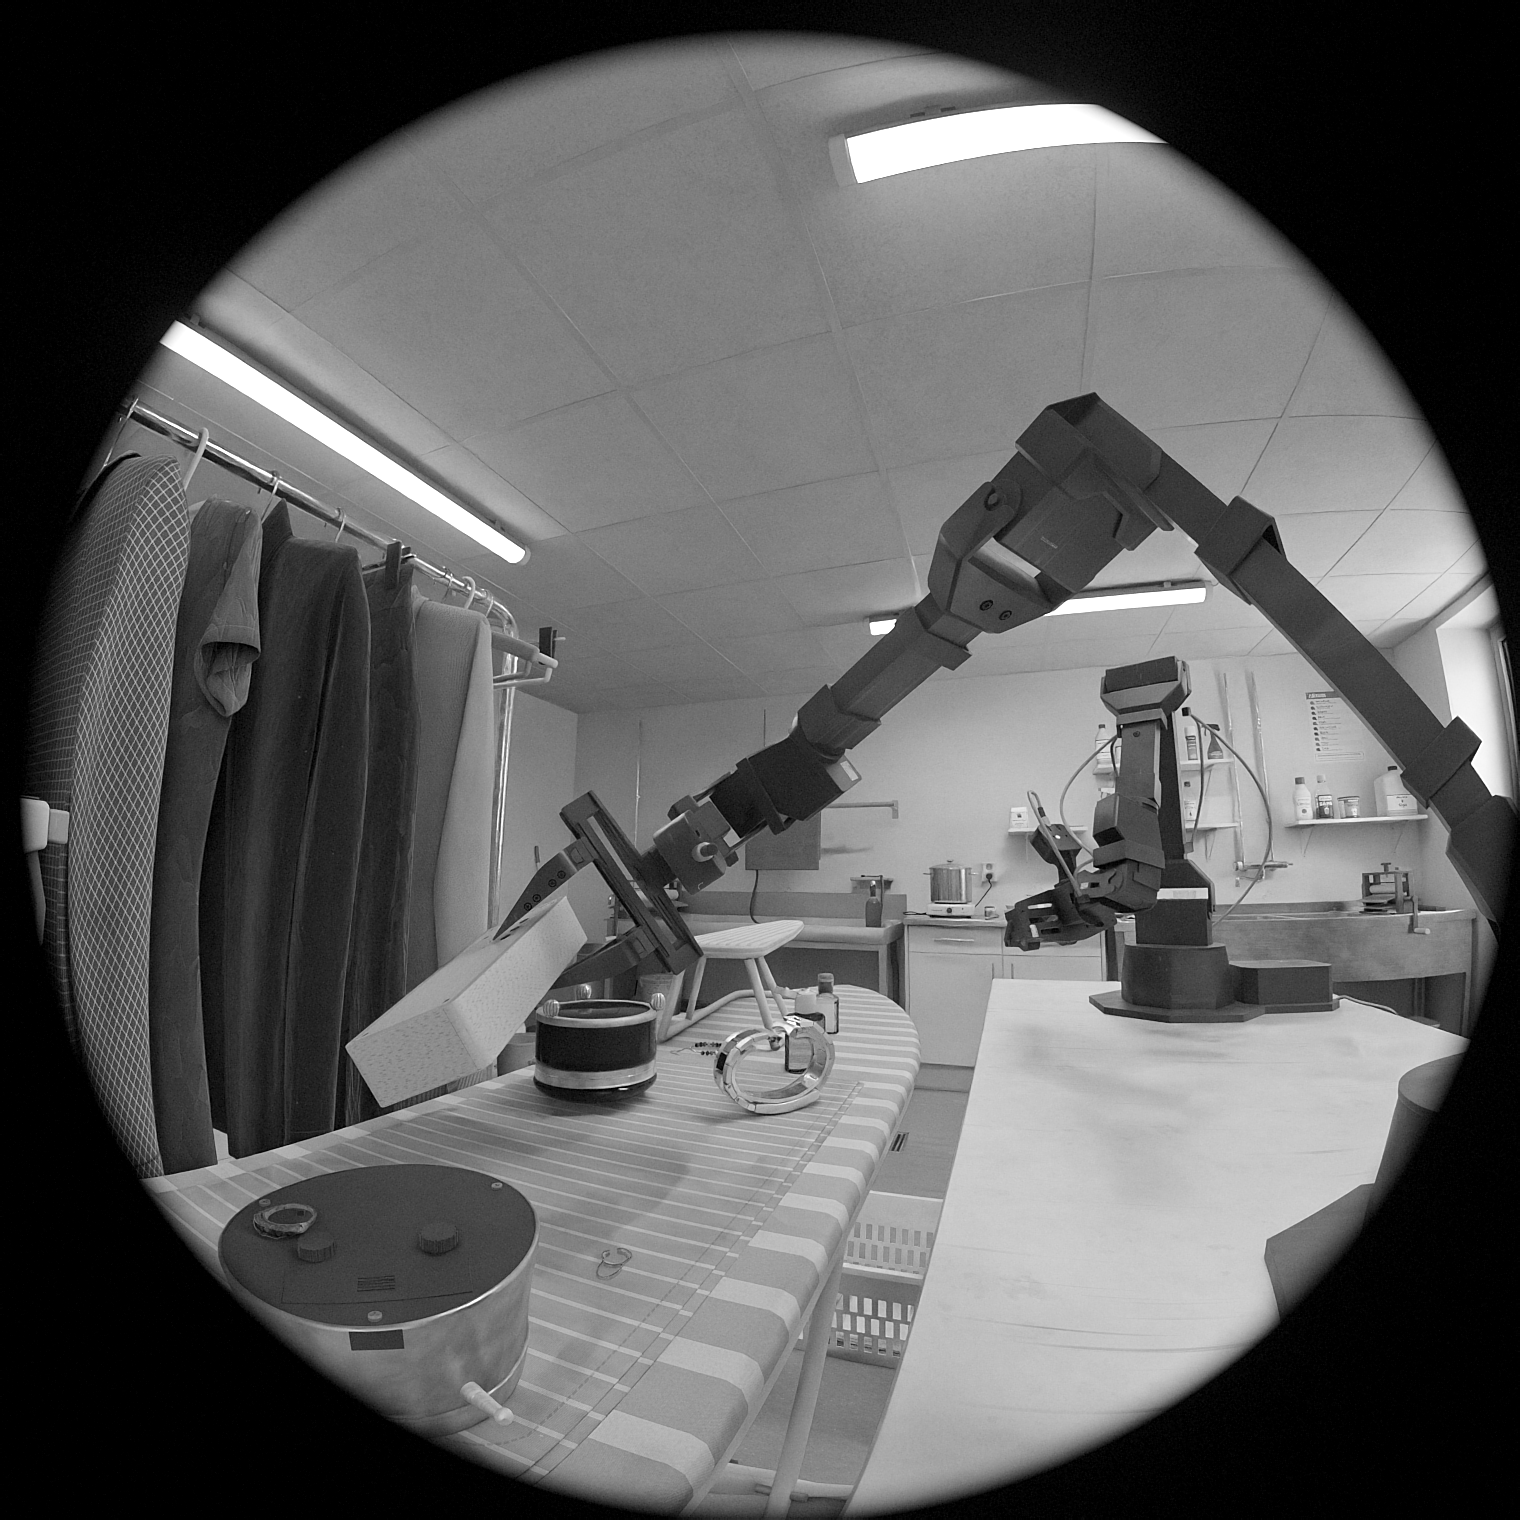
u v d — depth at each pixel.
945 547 0.346
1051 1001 0.866
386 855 0.690
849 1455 1.009
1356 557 2.365
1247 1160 0.329
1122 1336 0.194
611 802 4.890
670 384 1.671
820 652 3.706
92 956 0.379
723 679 4.219
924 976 3.388
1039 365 1.562
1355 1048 0.525
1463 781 0.189
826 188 1.120
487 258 1.254
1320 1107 0.393
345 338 1.434
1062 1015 0.770
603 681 4.286
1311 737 3.399
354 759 0.591
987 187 1.094
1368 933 2.681
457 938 0.721
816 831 3.978
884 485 2.119
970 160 1.039
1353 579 2.553
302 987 0.544
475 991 0.347
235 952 0.604
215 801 0.671
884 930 3.303
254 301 1.258
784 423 1.829
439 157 0.995
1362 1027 0.598
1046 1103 0.455
